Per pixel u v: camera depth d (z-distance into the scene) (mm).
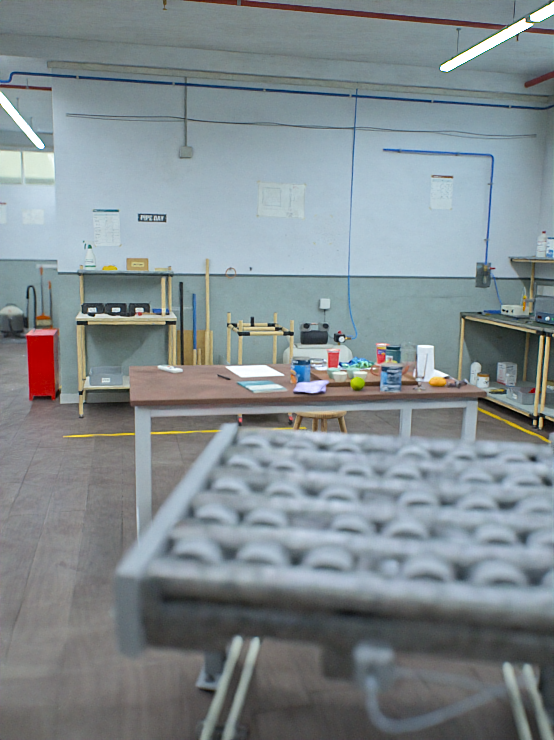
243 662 2277
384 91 6088
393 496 1649
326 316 6320
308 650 2353
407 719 2016
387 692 2137
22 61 5527
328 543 1392
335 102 6016
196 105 5783
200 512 1535
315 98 5975
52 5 4697
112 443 4772
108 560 2996
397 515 1526
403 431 3767
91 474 4117
